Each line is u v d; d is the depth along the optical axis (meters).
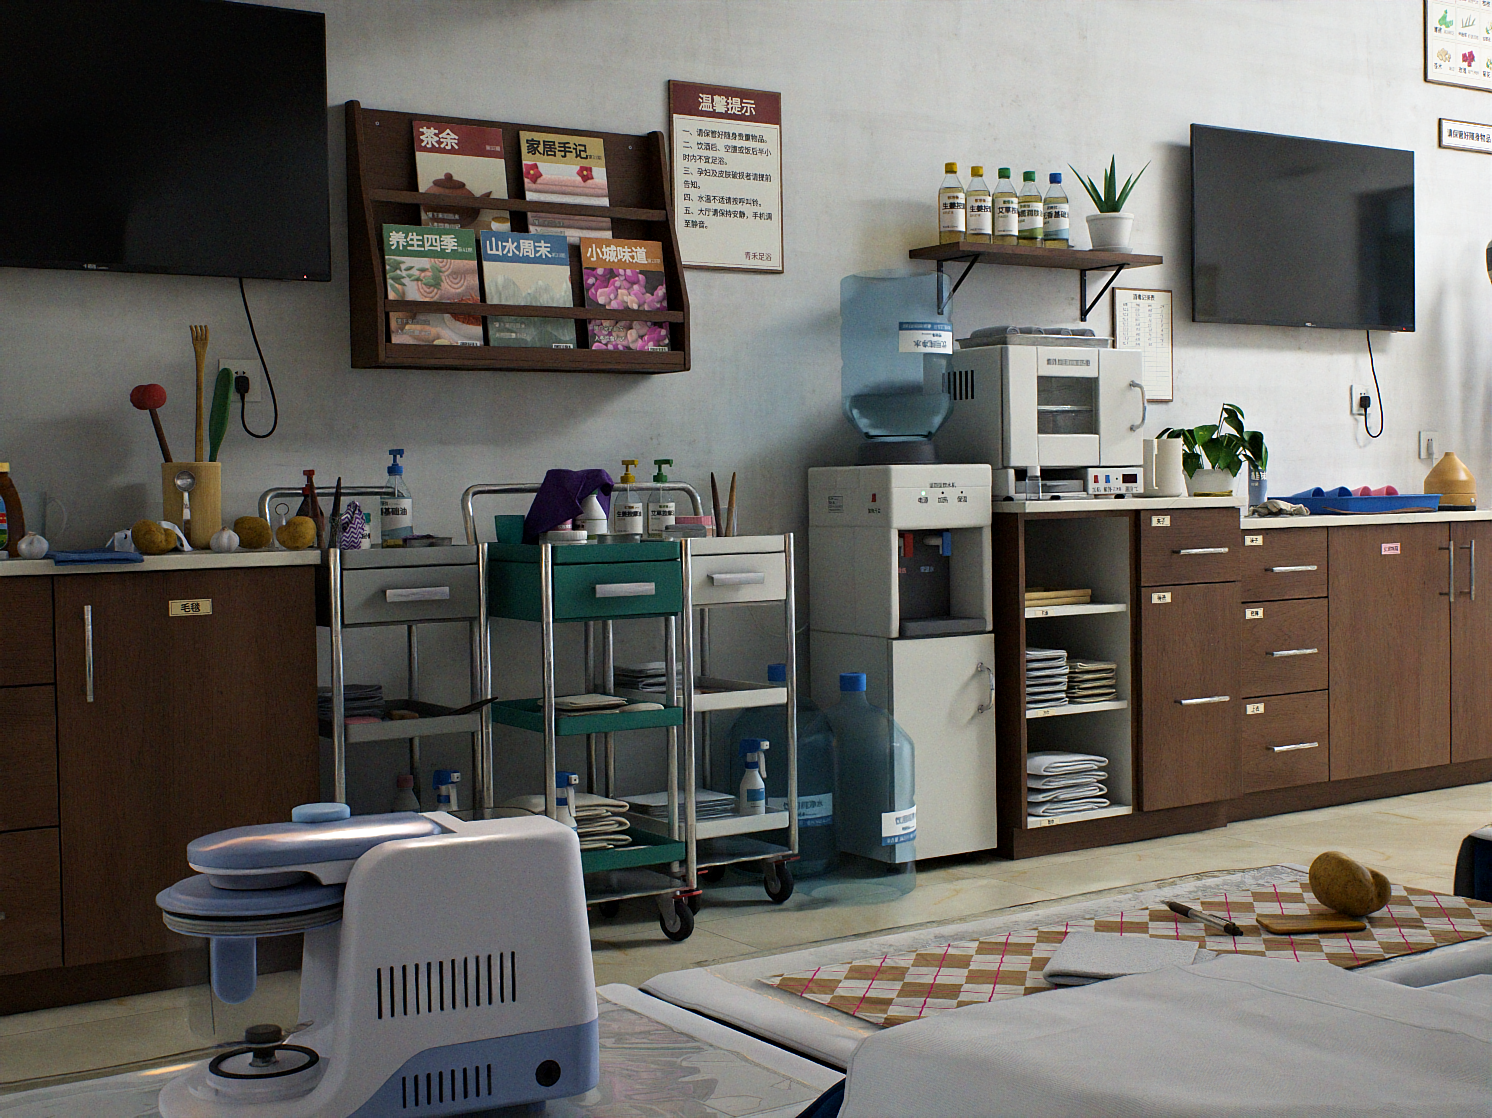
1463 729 5.562
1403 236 5.900
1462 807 5.279
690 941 3.873
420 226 4.093
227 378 3.841
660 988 1.822
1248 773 5.069
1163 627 4.831
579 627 4.424
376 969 1.368
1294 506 5.162
